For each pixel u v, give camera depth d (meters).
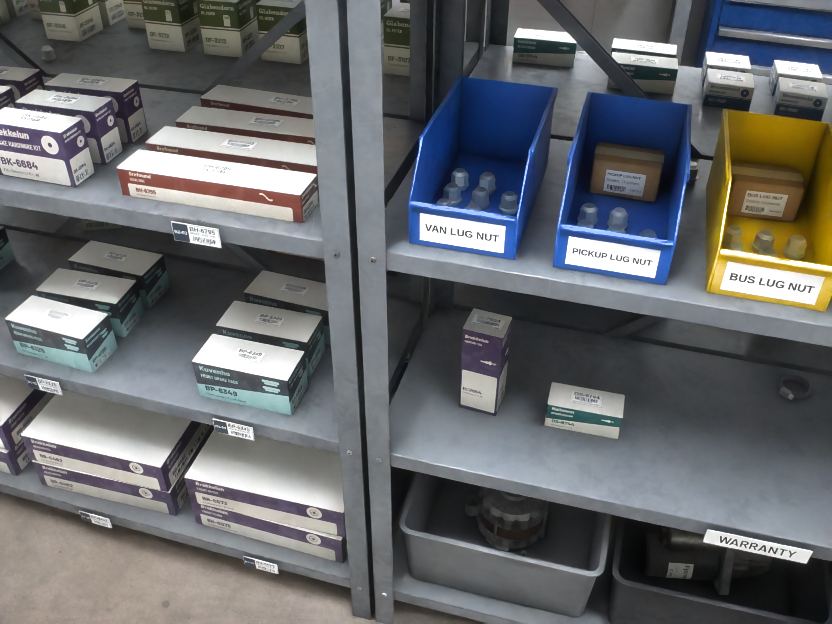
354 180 0.977
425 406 1.349
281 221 1.087
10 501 1.799
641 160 1.111
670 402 1.360
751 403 1.359
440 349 1.466
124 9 1.770
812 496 1.199
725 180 0.941
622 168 1.109
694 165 1.168
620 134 1.158
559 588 1.404
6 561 1.672
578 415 1.282
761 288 0.943
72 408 1.659
